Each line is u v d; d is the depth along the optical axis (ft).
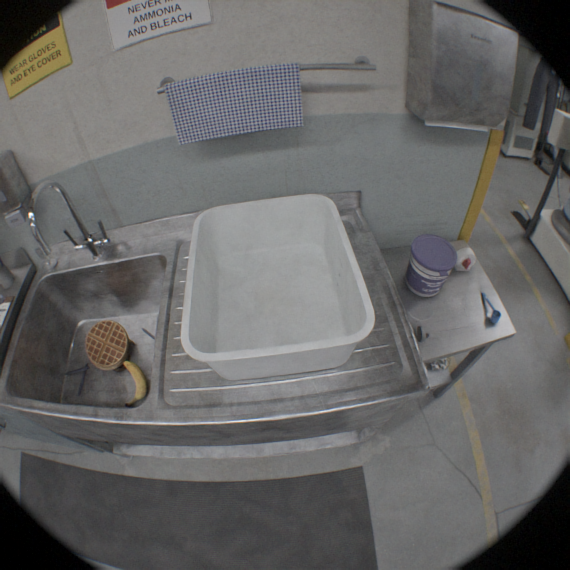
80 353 3.299
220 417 1.878
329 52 1.938
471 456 3.641
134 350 3.304
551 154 9.989
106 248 3.118
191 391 2.036
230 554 3.065
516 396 4.106
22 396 2.208
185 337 1.738
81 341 3.418
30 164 2.217
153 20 1.534
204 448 3.741
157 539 3.173
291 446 3.703
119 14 1.408
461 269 3.272
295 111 2.119
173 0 1.434
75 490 3.591
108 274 3.088
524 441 3.497
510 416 3.897
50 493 3.435
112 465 4.040
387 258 3.524
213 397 2.000
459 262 3.199
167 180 2.722
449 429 4.051
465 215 3.391
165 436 2.238
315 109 2.343
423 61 1.723
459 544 2.625
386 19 1.673
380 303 2.382
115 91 1.947
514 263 6.116
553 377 4.095
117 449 3.688
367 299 1.802
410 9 1.526
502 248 6.472
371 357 2.093
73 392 2.939
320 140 2.581
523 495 2.815
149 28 1.581
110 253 3.052
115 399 2.896
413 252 2.873
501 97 1.765
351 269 1.984
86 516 3.270
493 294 3.019
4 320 2.542
